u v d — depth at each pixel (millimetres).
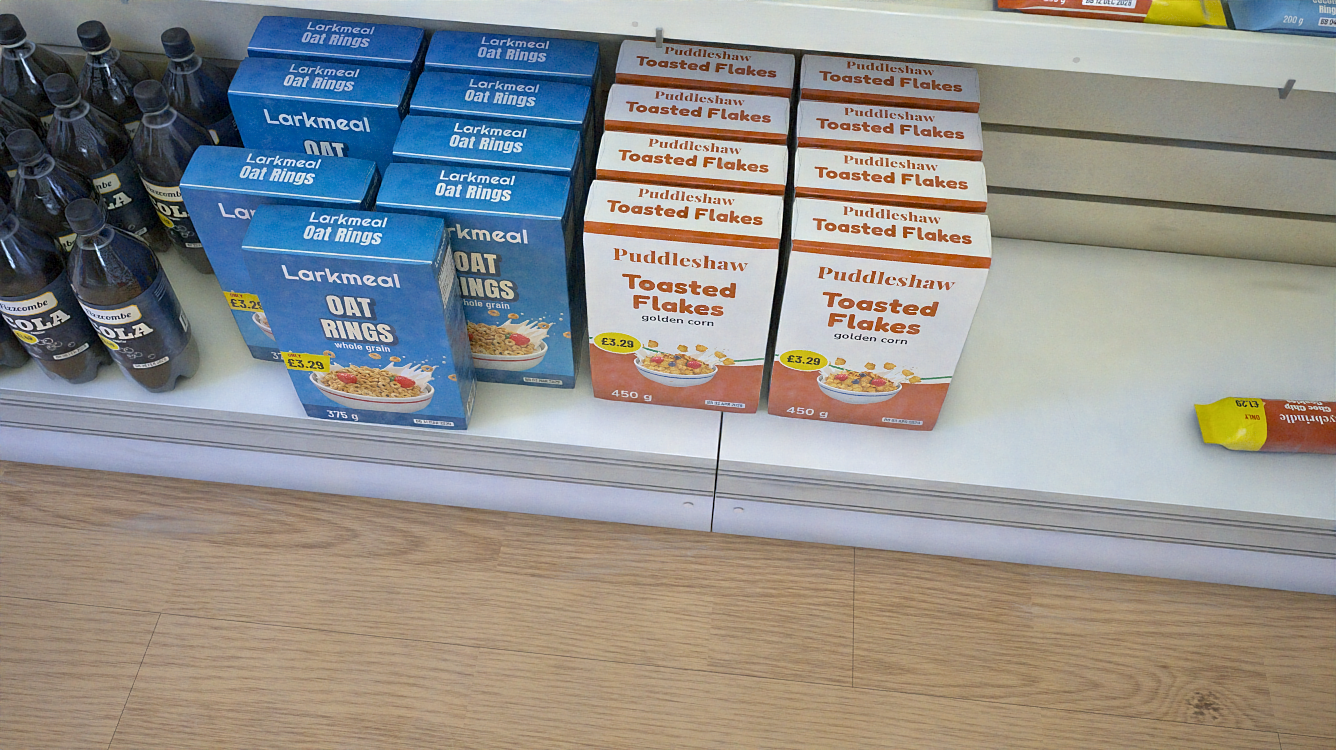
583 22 1039
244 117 1289
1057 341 1447
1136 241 1532
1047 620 1403
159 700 1327
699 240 1149
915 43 1020
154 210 1450
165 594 1403
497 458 1367
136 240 1249
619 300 1233
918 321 1210
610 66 1394
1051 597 1420
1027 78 1345
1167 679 1362
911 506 1348
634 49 1310
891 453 1347
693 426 1364
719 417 1372
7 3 1413
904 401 1322
